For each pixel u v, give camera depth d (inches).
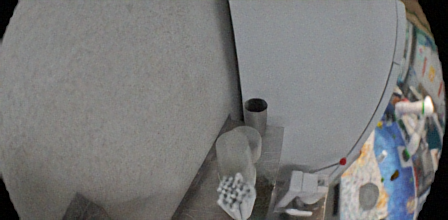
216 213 11.62
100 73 4.99
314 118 17.34
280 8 10.99
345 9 7.52
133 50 6.46
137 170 7.51
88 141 4.65
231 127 20.81
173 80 9.89
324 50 11.57
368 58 8.91
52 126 2.89
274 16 11.83
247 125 17.51
